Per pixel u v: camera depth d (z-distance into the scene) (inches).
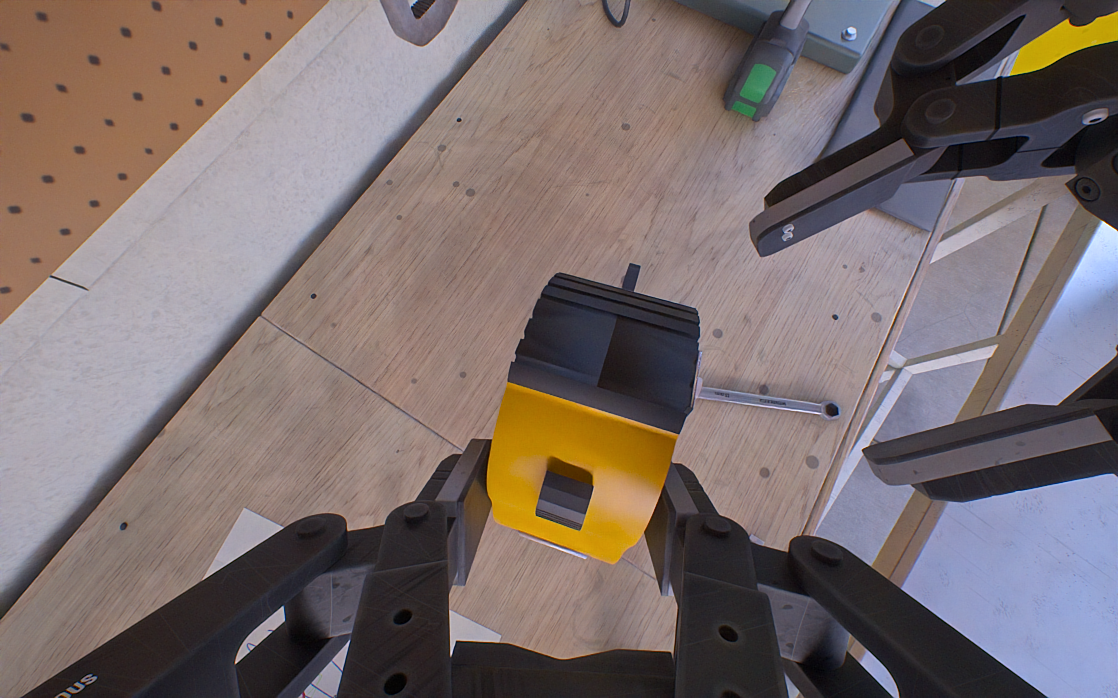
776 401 16.94
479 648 2.22
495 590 15.47
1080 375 16.97
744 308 18.31
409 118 21.86
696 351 3.88
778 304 18.34
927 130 3.72
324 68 16.83
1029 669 14.29
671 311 4.30
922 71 3.86
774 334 17.98
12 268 10.14
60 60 9.09
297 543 2.88
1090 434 3.11
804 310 18.25
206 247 16.35
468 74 21.95
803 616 2.83
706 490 16.32
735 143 20.61
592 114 21.17
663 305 4.48
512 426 3.88
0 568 15.70
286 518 16.21
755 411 17.11
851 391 17.29
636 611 15.23
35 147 9.43
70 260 12.71
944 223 19.33
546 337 3.91
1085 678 14.21
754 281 18.64
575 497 3.73
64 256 10.87
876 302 18.32
